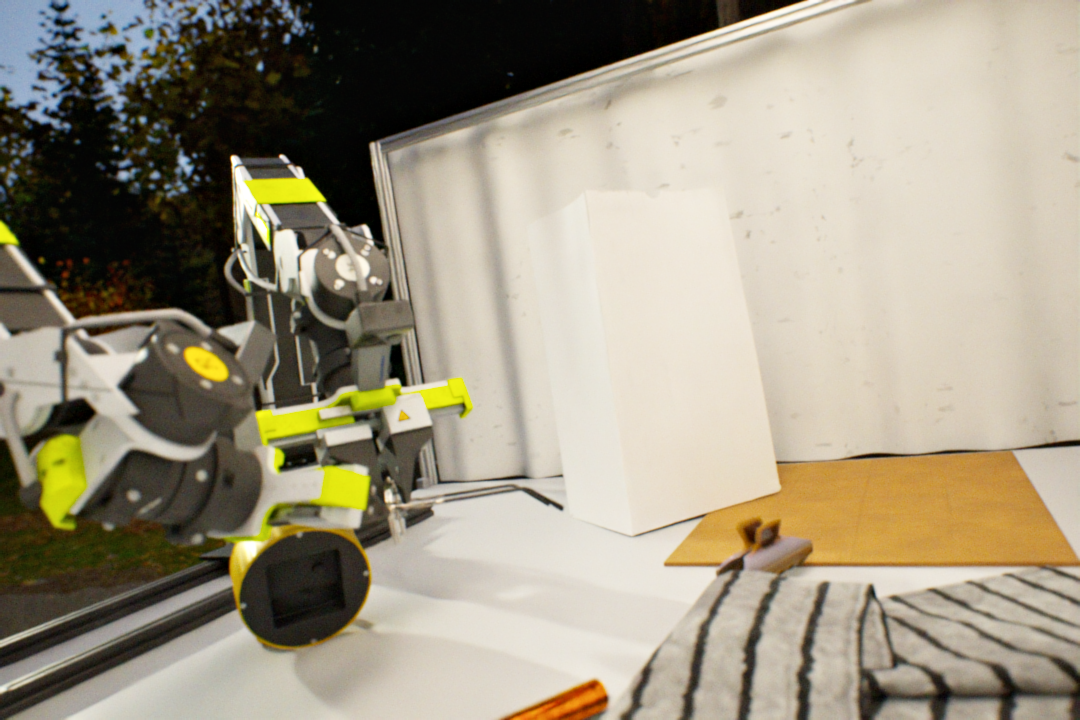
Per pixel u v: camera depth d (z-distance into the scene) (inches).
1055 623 18.39
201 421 16.49
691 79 44.12
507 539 35.32
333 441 23.73
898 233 39.90
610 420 32.57
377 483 24.07
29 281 19.12
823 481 36.66
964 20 37.70
